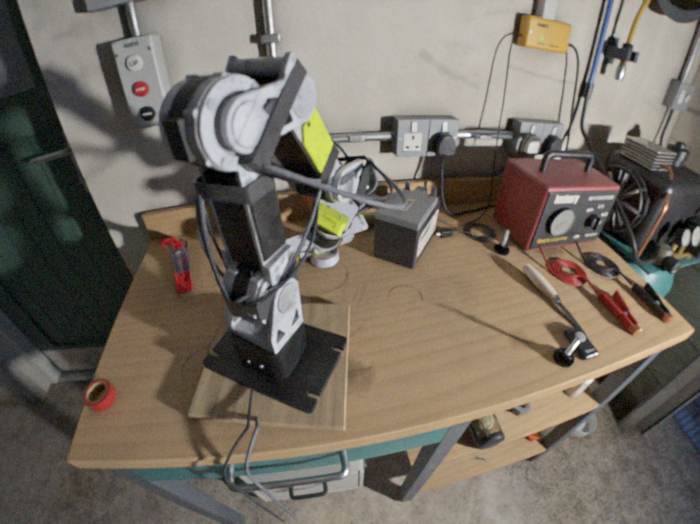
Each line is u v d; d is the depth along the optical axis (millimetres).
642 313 510
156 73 478
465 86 649
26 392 1057
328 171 371
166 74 512
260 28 510
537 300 549
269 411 388
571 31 581
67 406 1130
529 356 458
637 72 660
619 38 593
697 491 790
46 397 1149
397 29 552
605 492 869
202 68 533
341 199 412
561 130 709
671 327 478
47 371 1163
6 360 974
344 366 442
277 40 509
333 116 650
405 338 495
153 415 386
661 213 595
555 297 534
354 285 588
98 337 1167
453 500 925
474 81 643
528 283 585
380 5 517
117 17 432
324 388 414
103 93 510
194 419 387
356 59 580
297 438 375
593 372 426
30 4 367
